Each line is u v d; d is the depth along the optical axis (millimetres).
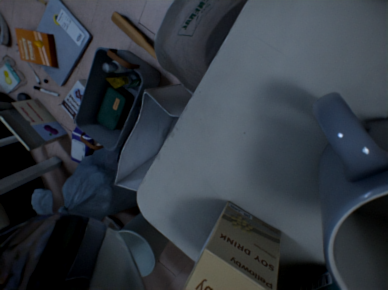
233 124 222
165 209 284
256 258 200
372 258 161
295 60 189
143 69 938
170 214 283
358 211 201
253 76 203
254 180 232
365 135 114
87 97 1040
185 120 239
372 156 114
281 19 185
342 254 148
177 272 1351
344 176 131
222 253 192
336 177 142
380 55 172
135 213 1333
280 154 215
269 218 239
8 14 1212
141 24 992
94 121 1150
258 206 239
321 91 190
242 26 195
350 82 182
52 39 1139
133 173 969
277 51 192
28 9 1163
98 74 1008
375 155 114
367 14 168
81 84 1134
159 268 1393
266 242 218
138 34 955
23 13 1180
